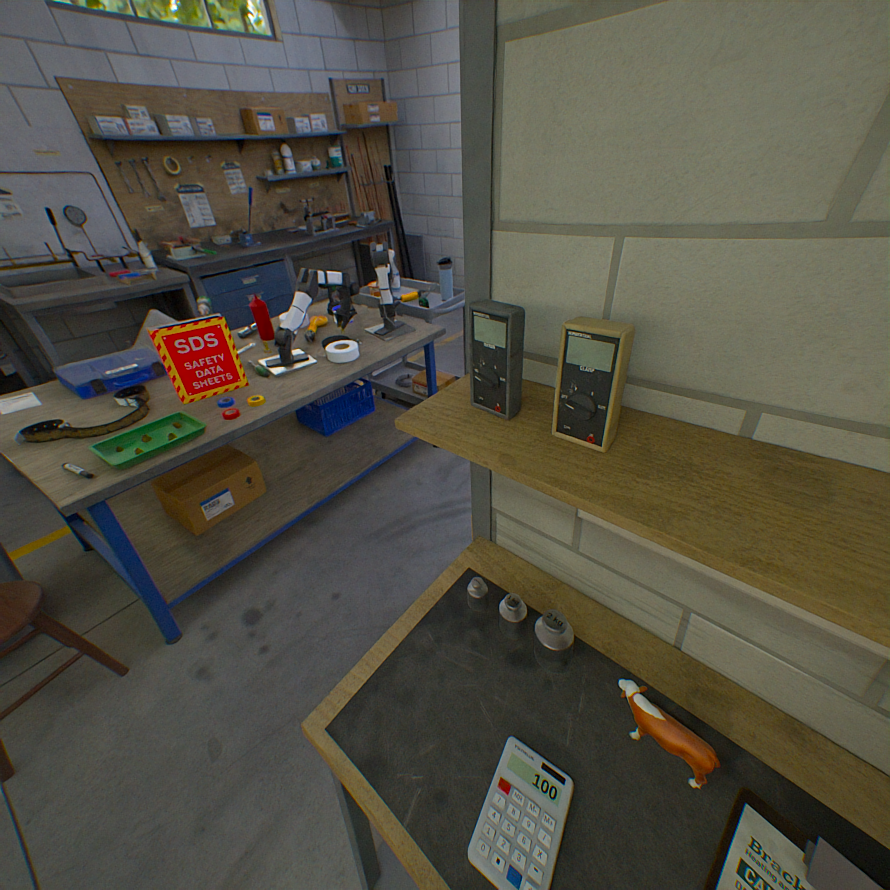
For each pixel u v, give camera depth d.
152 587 1.878
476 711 0.825
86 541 2.327
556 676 0.865
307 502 2.361
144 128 3.694
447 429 0.716
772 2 0.495
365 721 0.826
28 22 3.355
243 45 4.172
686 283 0.619
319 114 4.565
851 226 0.519
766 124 0.523
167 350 1.923
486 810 0.713
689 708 0.826
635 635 0.926
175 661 1.967
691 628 0.867
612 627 0.939
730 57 0.522
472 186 0.743
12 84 3.358
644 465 0.615
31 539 2.624
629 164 0.605
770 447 0.633
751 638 0.802
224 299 3.869
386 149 5.400
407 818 0.725
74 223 3.657
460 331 4.749
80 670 1.991
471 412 0.754
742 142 0.538
